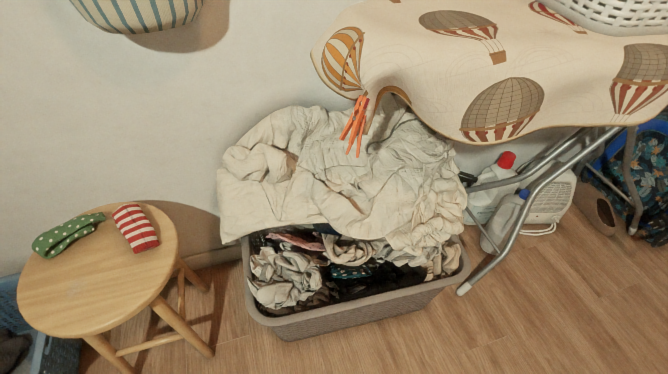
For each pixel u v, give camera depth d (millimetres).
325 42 506
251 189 742
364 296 809
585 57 437
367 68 445
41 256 655
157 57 624
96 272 654
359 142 519
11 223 787
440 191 782
